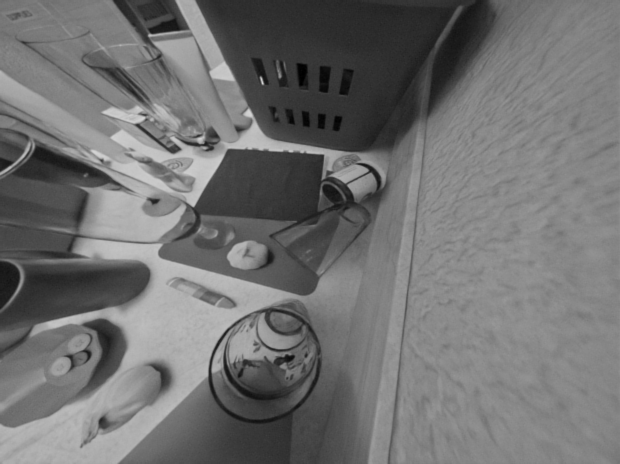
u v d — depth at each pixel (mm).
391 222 183
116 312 187
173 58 192
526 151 81
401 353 110
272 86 217
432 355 88
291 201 254
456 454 63
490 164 99
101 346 156
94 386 158
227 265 210
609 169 53
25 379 152
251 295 198
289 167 287
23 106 183
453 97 181
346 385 140
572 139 65
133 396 133
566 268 54
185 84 217
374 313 141
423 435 77
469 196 105
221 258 214
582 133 63
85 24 969
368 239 235
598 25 72
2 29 774
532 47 102
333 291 202
